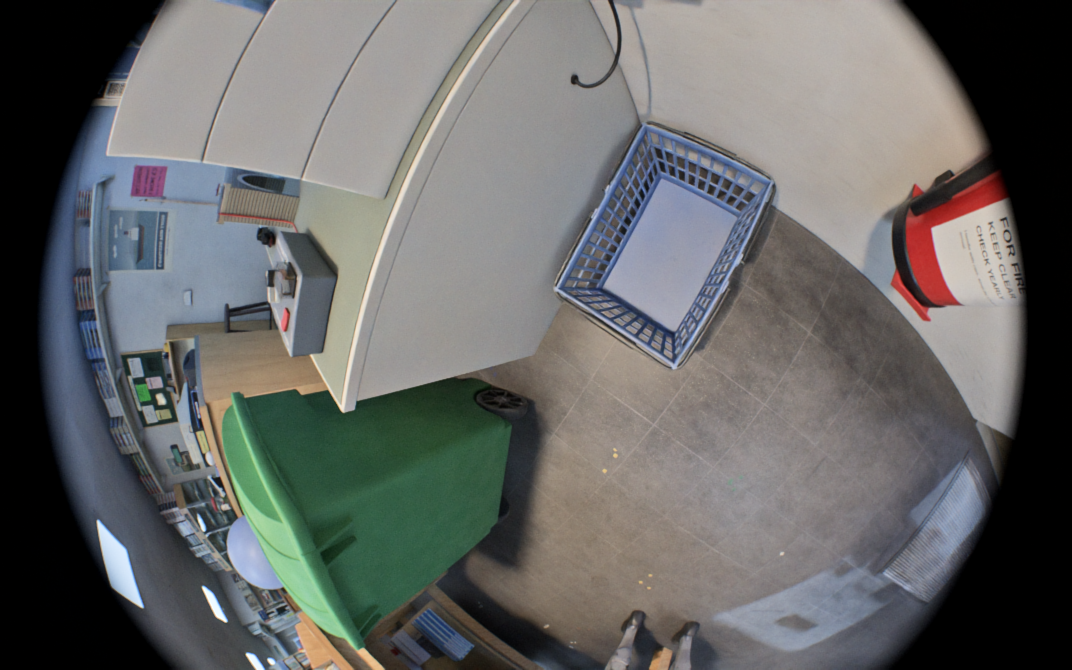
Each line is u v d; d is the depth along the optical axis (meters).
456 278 0.452
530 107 0.347
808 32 0.108
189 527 1.584
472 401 0.846
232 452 0.339
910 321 0.348
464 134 0.303
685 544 0.707
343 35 0.143
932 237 0.097
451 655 0.913
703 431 0.694
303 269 0.330
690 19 0.212
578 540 0.888
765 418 0.607
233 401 0.451
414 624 1.026
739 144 0.440
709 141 0.507
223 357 1.082
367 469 0.445
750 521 0.609
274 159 0.175
